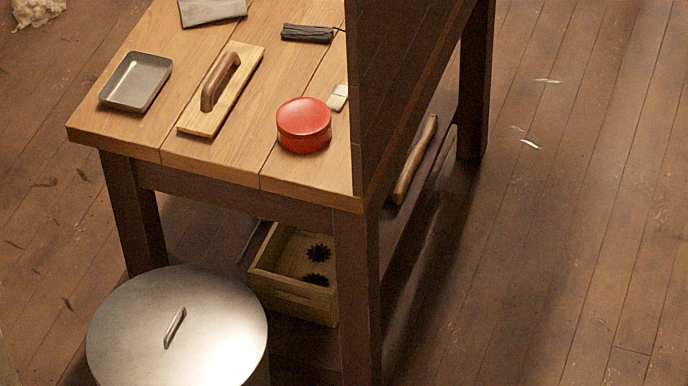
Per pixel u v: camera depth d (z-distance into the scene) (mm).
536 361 3360
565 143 3889
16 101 4089
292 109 2671
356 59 2309
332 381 3179
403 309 3488
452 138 3917
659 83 4053
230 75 2792
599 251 3604
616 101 4003
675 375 3315
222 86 2769
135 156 2730
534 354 3375
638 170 3805
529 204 3728
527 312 3469
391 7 2444
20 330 3478
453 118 3706
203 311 2764
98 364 2690
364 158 2510
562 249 3611
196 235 3688
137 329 2737
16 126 4012
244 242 3401
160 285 2819
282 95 2780
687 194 3734
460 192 3768
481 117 3706
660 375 3317
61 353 3423
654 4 4312
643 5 4310
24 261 3642
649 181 3774
